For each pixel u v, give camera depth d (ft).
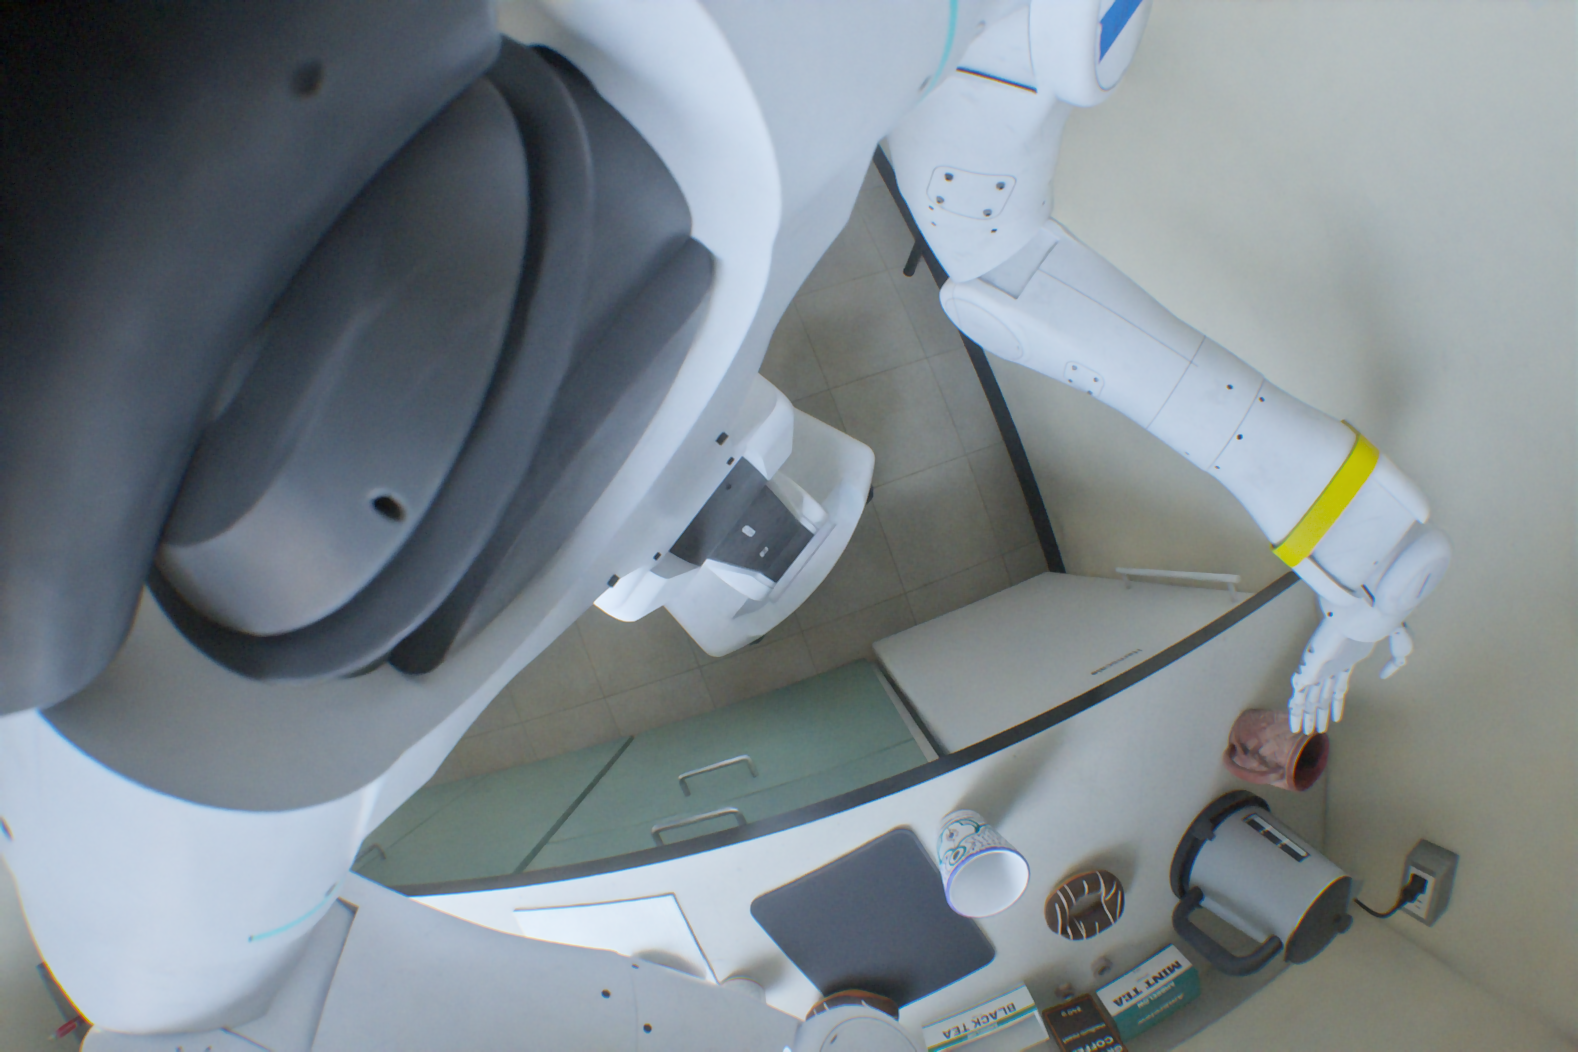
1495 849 0.649
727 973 1.658
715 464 0.882
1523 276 0.458
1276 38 0.832
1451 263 0.676
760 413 1.064
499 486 0.176
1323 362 1.368
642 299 0.334
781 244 0.300
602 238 0.266
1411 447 1.063
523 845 2.377
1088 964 1.657
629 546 0.640
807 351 4.737
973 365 4.732
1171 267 1.995
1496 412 0.678
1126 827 1.678
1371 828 1.354
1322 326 1.310
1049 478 4.119
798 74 0.174
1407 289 0.879
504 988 0.419
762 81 0.166
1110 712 1.692
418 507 0.166
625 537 0.567
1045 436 3.938
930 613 4.674
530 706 4.637
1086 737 1.689
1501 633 0.747
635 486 0.499
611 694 4.645
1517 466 0.637
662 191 0.273
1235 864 1.372
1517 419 0.607
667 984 0.569
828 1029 0.596
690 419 0.475
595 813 2.635
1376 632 0.809
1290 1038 1.002
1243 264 1.572
